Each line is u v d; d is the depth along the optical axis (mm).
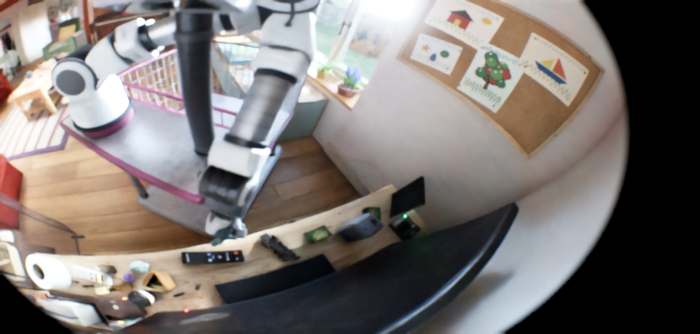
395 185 1030
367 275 298
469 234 229
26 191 649
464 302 127
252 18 278
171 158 368
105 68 270
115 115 367
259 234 565
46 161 923
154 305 268
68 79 233
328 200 1236
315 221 630
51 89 1348
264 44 272
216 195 263
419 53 701
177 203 910
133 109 454
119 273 324
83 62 236
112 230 775
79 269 251
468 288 171
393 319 89
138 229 841
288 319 167
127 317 169
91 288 220
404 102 875
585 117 162
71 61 220
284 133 1509
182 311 248
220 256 460
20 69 1920
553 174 291
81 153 1103
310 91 1389
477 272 114
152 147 378
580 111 180
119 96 365
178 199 929
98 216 808
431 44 634
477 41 460
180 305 299
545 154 331
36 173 805
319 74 1412
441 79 661
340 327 106
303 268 475
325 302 214
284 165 1408
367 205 704
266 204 1153
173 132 421
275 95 276
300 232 590
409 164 927
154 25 255
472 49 493
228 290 378
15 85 1477
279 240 558
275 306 249
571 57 150
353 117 1217
